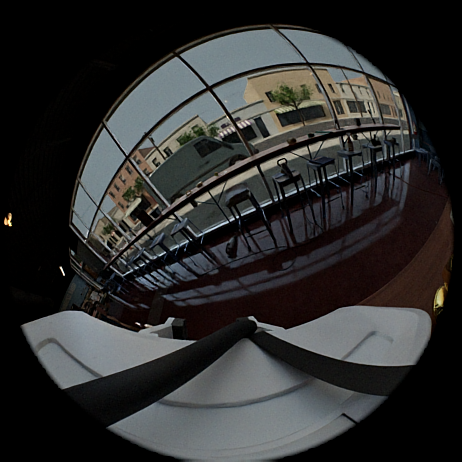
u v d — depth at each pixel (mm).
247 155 4698
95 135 1023
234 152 4629
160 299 2209
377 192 1102
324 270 1125
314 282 1114
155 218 2106
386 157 983
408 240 470
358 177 1537
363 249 936
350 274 906
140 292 2829
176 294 2084
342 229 1261
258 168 1743
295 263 1392
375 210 1023
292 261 1433
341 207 1457
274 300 1234
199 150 4544
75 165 1204
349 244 1093
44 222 1125
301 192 1957
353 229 1152
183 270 2476
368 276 749
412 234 427
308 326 51
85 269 4631
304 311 981
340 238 1215
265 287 1400
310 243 1442
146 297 2516
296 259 1419
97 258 3456
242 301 1423
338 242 1204
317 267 1197
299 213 1884
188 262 2576
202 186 1674
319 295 995
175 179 5364
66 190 1503
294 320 975
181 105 1080
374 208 1047
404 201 625
